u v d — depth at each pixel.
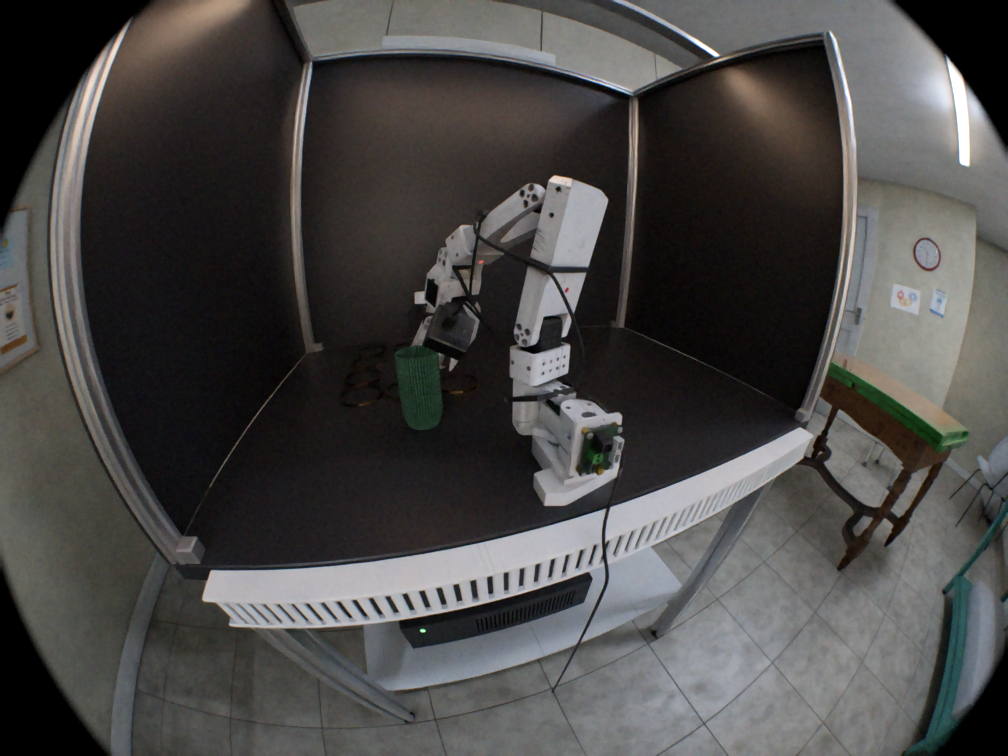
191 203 0.174
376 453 0.312
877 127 0.568
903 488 0.564
